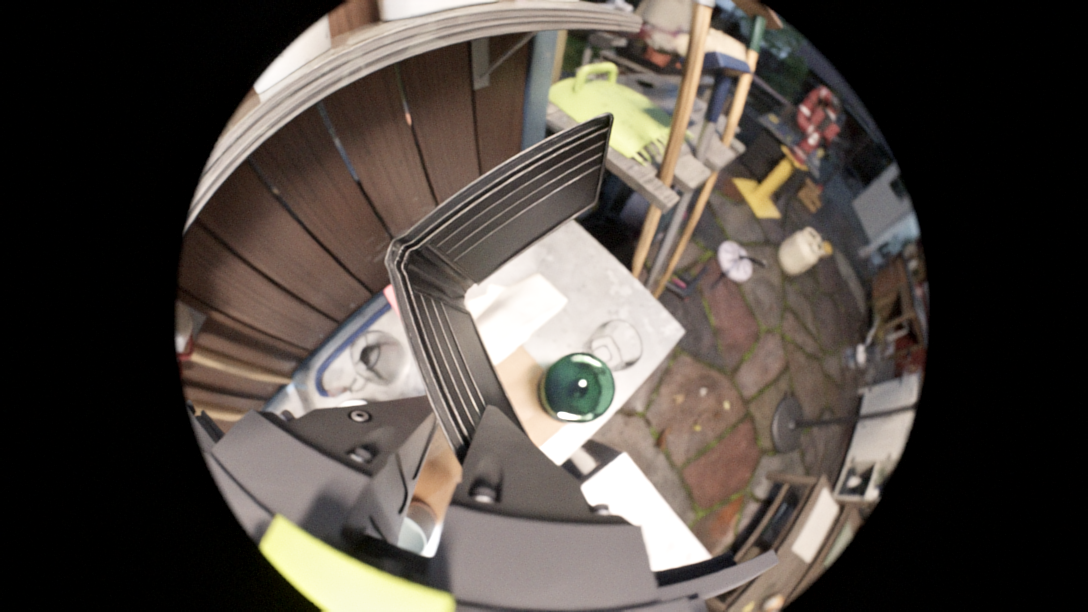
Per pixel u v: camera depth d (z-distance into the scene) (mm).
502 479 58
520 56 260
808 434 1258
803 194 2208
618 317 505
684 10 836
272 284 241
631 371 472
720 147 464
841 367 1501
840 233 2314
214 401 193
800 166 1365
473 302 477
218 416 178
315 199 227
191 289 108
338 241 305
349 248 332
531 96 333
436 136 300
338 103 159
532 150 99
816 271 1832
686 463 1152
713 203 1829
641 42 724
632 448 1162
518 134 406
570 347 475
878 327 1484
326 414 56
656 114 397
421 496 350
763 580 523
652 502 372
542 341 473
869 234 2706
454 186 410
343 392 381
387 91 192
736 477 1137
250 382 276
